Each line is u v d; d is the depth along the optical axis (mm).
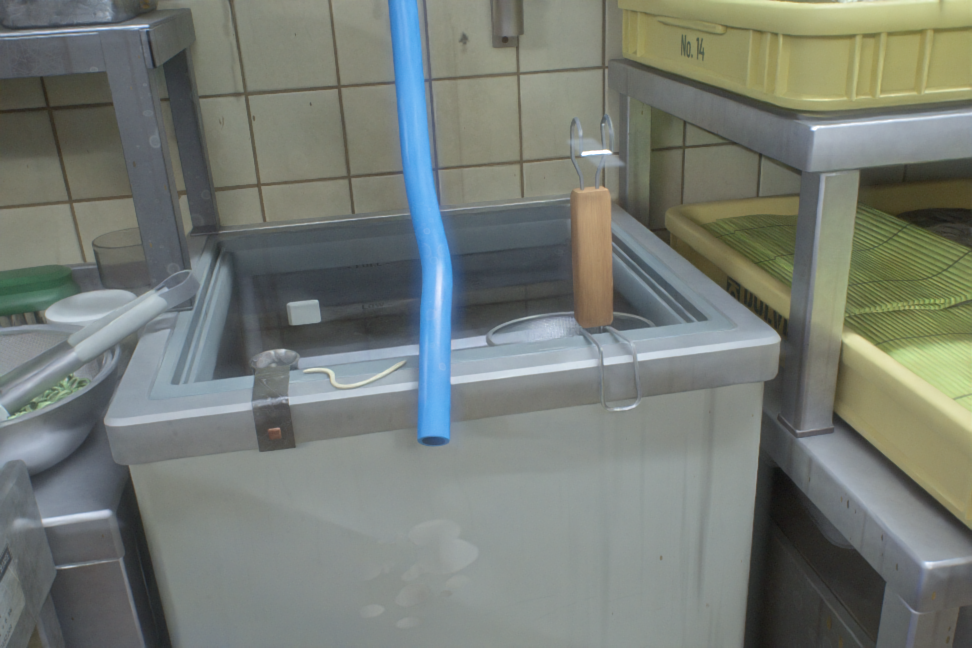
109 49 671
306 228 973
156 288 712
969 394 630
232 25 930
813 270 640
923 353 691
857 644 703
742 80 696
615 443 664
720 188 1101
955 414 562
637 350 640
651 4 843
